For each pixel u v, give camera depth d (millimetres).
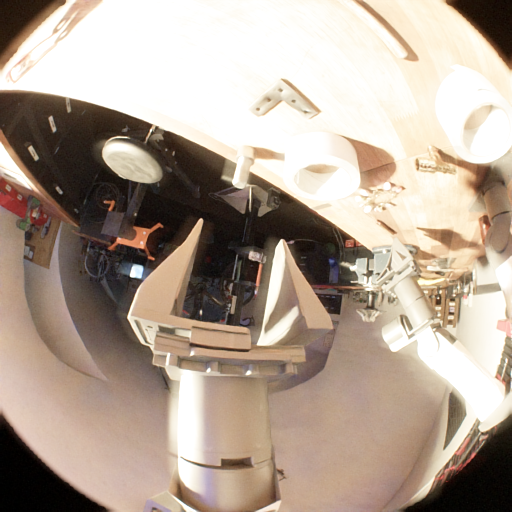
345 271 2765
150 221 3821
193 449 50
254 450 54
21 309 662
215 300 2382
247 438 59
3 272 491
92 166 1228
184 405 73
